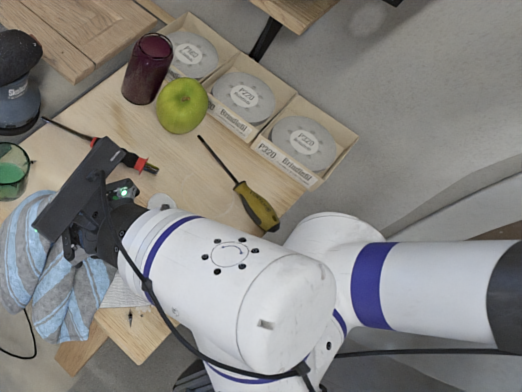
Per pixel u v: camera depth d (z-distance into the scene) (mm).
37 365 1534
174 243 414
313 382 435
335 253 472
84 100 905
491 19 674
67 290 716
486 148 755
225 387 441
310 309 357
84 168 487
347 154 916
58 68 913
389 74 775
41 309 751
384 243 448
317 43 826
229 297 358
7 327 1577
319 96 884
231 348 368
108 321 735
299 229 529
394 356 1625
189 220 430
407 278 406
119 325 733
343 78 831
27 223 688
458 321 383
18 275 730
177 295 402
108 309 742
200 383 1312
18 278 734
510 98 707
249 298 346
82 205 490
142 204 822
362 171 915
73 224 589
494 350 377
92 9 975
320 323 374
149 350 721
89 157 487
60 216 488
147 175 847
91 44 931
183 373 1557
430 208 864
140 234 446
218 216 823
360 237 486
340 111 872
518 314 354
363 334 1650
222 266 372
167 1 1000
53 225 487
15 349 1550
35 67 923
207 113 911
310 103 887
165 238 424
